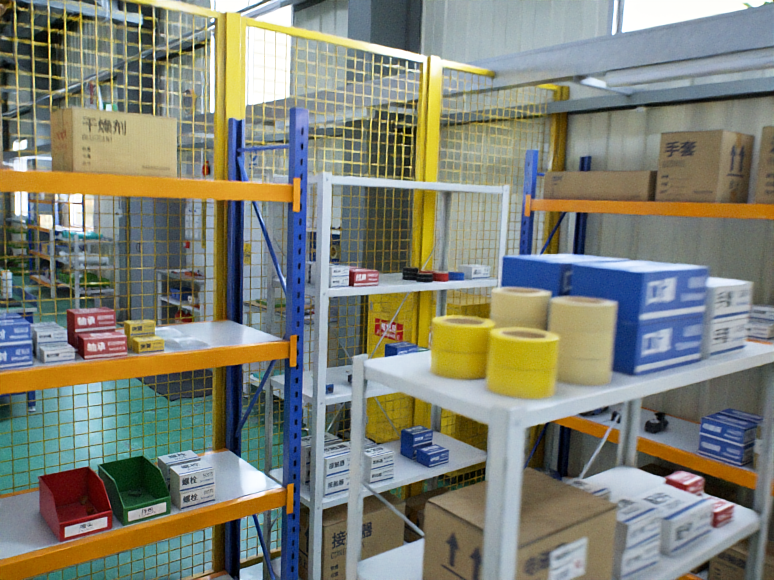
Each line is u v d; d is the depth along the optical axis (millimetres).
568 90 3881
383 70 4813
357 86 4455
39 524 2077
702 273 1389
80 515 2136
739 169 2890
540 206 3445
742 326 1538
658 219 3521
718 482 3341
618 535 1355
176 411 5387
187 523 2173
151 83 8820
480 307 4091
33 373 1835
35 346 1971
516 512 1047
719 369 1422
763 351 1567
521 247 3549
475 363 1210
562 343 1209
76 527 1997
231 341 2285
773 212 2583
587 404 1137
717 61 2643
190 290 7872
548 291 1422
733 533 1574
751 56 2544
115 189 1908
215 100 2624
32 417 5117
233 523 2846
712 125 3280
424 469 2997
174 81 8457
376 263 4990
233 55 2614
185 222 8161
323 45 5847
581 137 3862
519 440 1029
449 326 1208
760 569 1688
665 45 2792
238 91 2645
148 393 5848
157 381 6214
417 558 1410
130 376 2000
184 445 4658
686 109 3360
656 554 1412
